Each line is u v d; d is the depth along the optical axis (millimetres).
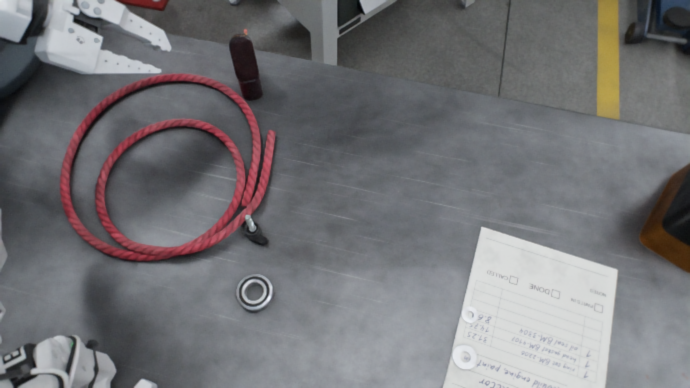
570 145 553
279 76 591
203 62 599
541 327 465
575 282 484
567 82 1711
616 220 514
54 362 319
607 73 1729
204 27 1805
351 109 571
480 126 562
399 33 1801
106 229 496
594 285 483
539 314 470
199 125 549
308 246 499
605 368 449
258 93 566
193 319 466
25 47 583
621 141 555
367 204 519
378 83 587
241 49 514
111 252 485
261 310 470
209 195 522
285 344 457
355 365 450
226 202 519
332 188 527
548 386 442
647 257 497
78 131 544
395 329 464
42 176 530
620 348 458
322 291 479
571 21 1833
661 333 464
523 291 479
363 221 511
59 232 503
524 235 506
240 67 523
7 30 374
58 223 507
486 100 578
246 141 551
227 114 566
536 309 472
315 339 459
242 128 558
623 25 1827
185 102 573
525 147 551
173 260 491
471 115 569
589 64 1746
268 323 465
